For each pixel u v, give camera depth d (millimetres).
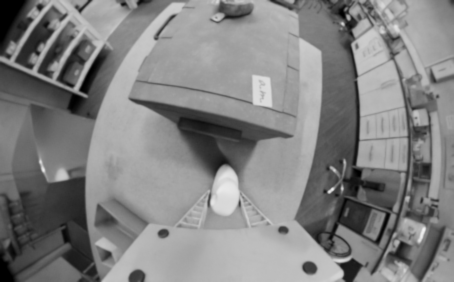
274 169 323
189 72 132
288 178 330
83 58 573
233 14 138
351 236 1029
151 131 268
